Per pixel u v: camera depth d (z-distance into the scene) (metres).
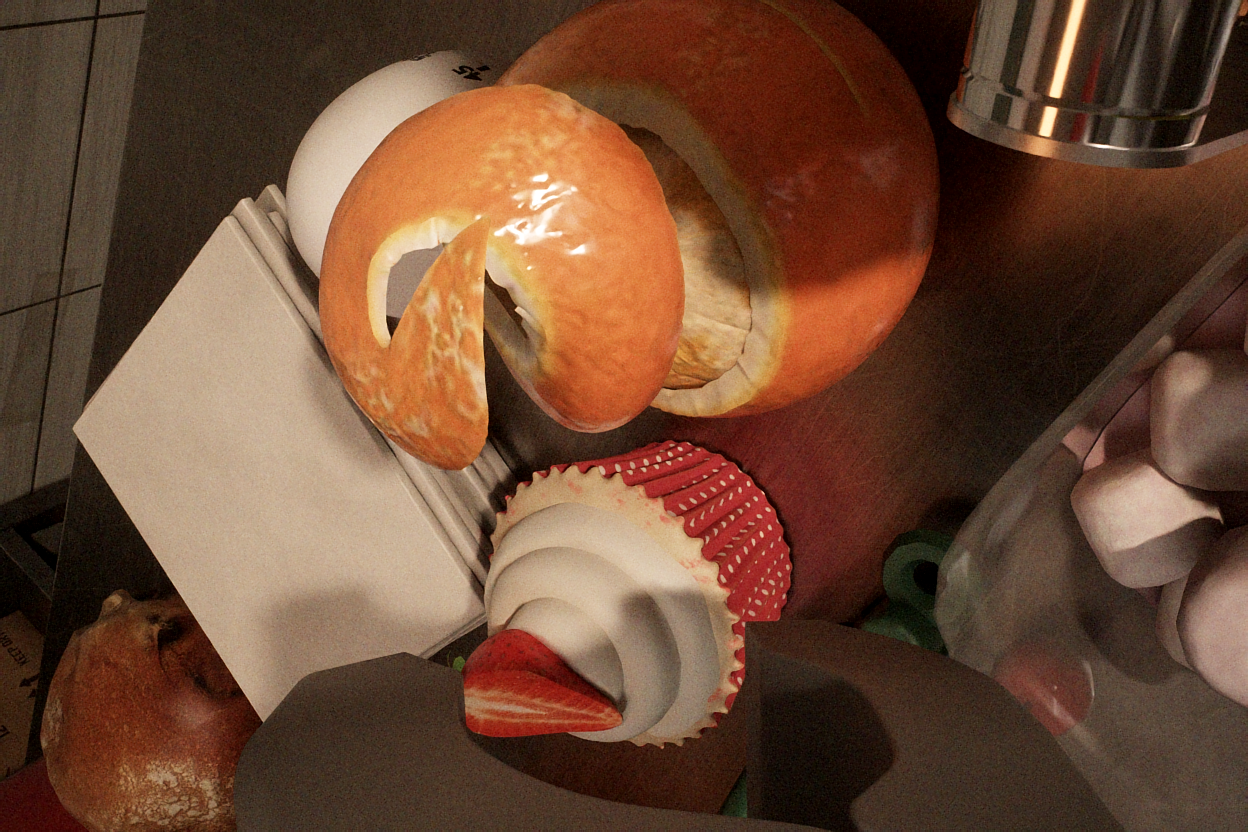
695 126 0.195
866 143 0.202
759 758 0.176
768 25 0.201
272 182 0.363
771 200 0.196
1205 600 0.196
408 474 0.327
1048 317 0.248
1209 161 0.222
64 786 0.427
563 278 0.170
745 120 0.196
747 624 0.191
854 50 0.207
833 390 0.281
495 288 0.217
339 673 0.176
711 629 0.269
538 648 0.263
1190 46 0.106
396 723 0.143
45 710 0.451
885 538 0.286
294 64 0.342
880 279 0.209
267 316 0.332
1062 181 0.238
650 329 0.177
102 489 0.474
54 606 0.527
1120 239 0.235
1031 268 0.247
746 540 0.286
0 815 0.473
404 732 0.139
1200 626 0.197
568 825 0.117
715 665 0.272
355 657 0.360
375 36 0.322
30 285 1.209
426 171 0.171
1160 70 0.107
